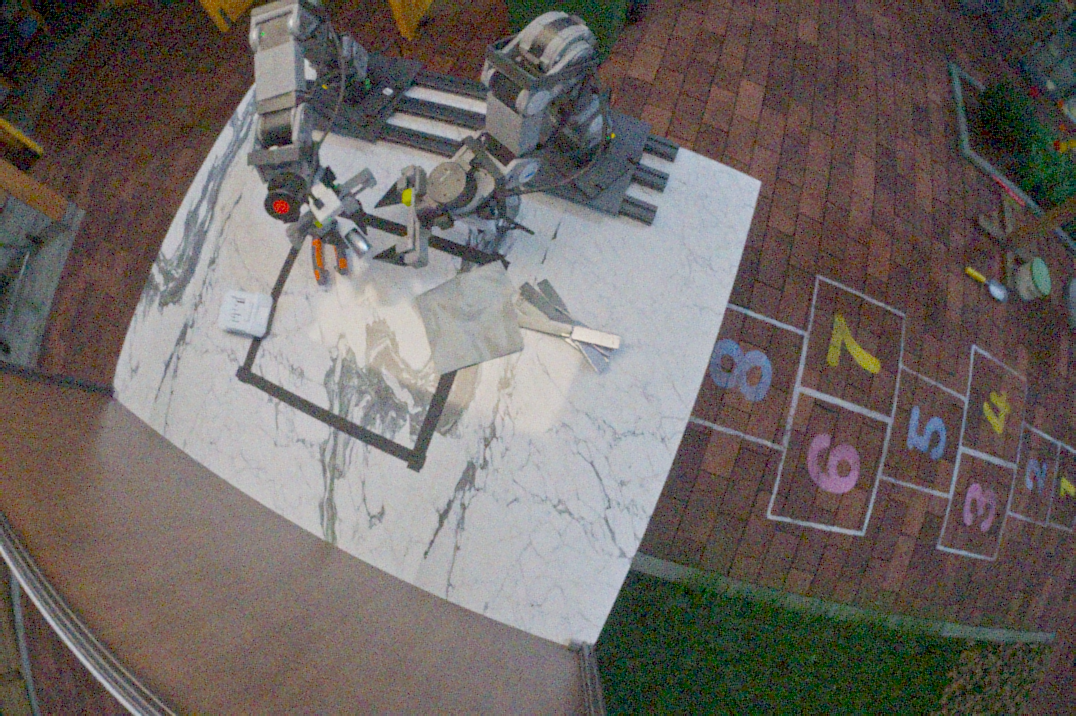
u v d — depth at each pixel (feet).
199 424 2.851
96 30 6.619
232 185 3.077
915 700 4.460
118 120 5.997
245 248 3.006
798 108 5.746
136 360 2.915
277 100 1.921
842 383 5.262
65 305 5.519
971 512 5.007
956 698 4.409
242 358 2.906
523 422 2.843
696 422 5.226
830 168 5.643
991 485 5.046
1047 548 4.856
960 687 4.370
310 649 1.533
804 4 6.070
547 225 2.991
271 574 1.958
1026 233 4.856
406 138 2.980
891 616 4.864
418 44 5.914
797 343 5.323
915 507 5.048
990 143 5.690
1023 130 4.797
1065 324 5.340
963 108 5.703
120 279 5.547
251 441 2.836
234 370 2.896
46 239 5.718
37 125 6.248
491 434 2.836
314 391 2.874
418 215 2.440
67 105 6.232
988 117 5.233
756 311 5.376
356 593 2.241
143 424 2.783
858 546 5.008
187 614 1.272
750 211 3.001
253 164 1.965
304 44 2.163
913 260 5.459
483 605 2.708
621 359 2.884
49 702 4.437
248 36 6.092
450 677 1.810
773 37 5.939
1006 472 5.060
